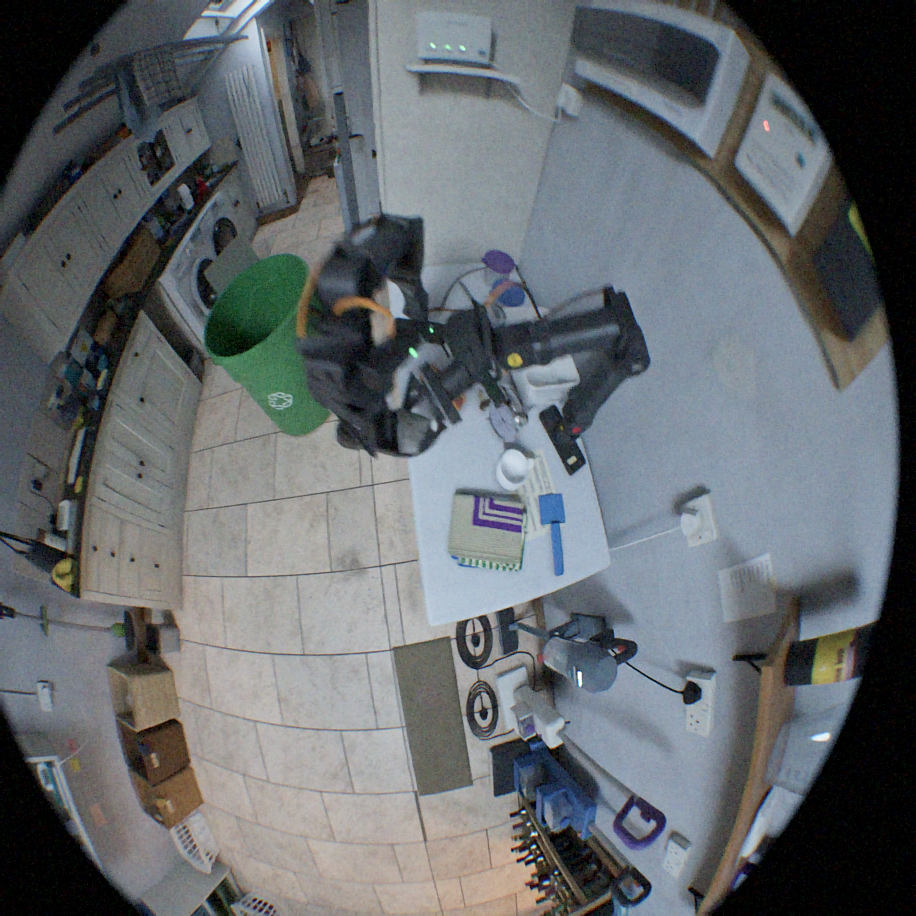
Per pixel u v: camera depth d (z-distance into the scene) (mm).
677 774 259
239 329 1303
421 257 499
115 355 854
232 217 2069
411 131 612
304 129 2501
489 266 902
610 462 733
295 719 1110
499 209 889
